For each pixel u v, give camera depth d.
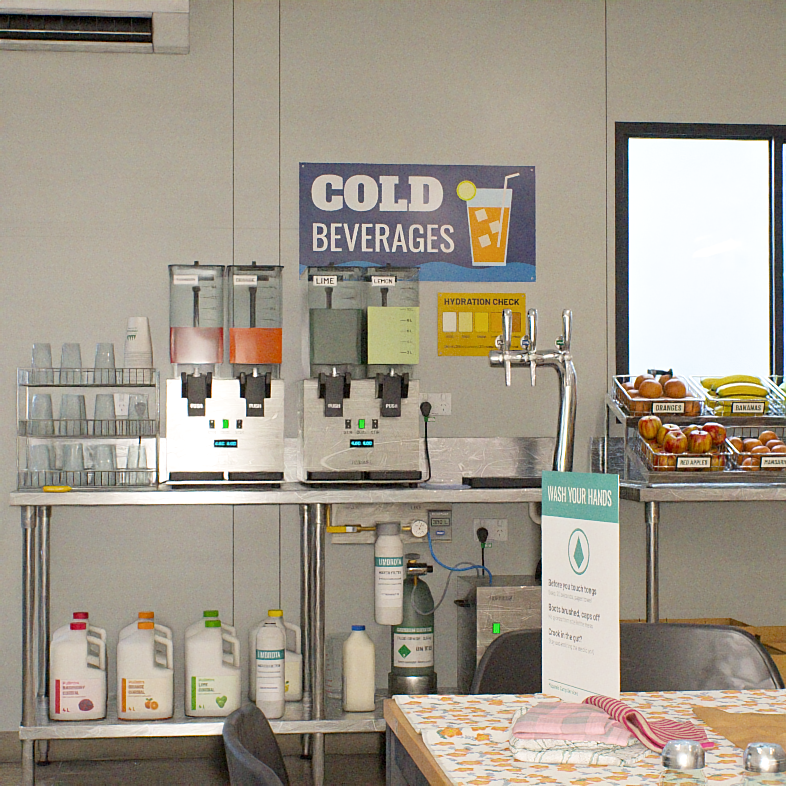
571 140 5.917
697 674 2.609
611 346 5.921
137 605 5.720
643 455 5.401
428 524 5.334
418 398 5.437
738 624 5.780
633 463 5.880
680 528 5.938
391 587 5.243
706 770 1.814
